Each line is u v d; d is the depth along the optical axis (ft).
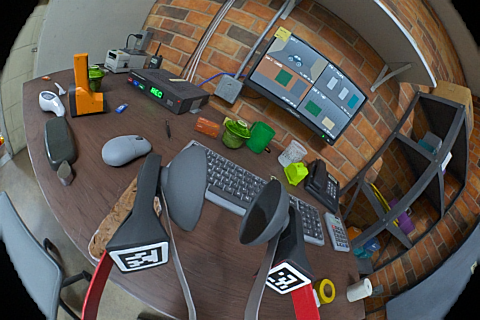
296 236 0.195
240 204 0.938
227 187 0.991
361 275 2.301
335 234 1.224
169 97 1.390
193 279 0.485
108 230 0.394
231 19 1.576
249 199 1.013
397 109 1.578
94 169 0.548
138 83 1.363
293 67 1.555
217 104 2.229
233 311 0.425
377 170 2.146
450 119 0.662
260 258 0.747
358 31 1.212
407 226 1.477
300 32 1.513
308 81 1.594
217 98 2.186
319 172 1.794
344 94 1.550
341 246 1.129
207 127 1.434
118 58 1.261
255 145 1.726
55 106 0.407
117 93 1.136
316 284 0.697
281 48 1.473
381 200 1.707
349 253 1.160
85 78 0.533
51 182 0.286
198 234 0.689
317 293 0.617
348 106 1.603
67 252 0.808
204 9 1.518
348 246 1.173
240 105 2.176
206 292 0.460
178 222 0.165
